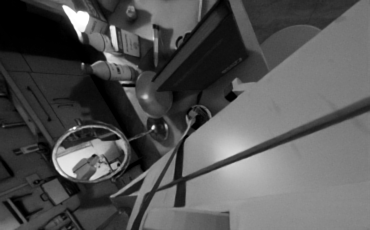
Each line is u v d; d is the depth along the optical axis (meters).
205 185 0.053
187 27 0.346
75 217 1.621
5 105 1.470
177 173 0.076
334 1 0.641
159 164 0.118
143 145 1.962
